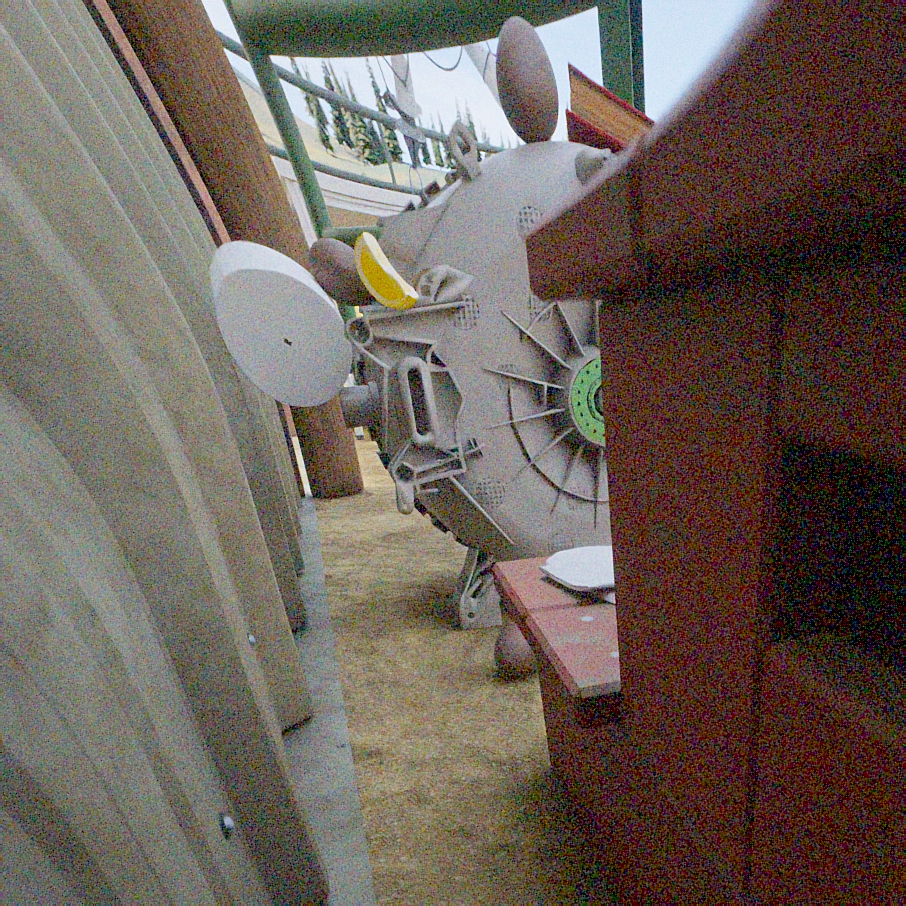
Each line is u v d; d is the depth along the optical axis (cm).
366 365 94.5
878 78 8.5
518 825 55.5
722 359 17.7
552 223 21.2
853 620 34.9
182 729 34.0
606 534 92.7
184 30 143.1
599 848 48.8
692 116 12.4
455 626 95.0
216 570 35.7
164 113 274.0
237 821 39.8
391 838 54.4
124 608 30.2
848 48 8.9
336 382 84.4
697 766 25.9
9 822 12.5
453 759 64.6
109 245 50.2
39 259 29.3
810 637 19.1
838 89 9.0
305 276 80.4
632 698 32.4
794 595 18.7
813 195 9.8
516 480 84.6
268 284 76.2
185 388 53.4
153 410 32.3
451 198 72.2
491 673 81.3
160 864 26.5
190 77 143.9
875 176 8.8
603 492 90.6
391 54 138.0
